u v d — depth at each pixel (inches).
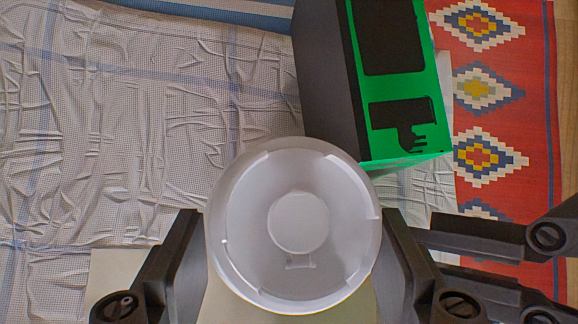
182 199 11.92
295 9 11.83
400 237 4.69
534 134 52.92
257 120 12.62
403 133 7.34
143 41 12.59
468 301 3.95
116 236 11.52
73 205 11.52
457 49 53.70
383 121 7.33
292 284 4.82
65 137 11.82
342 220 5.03
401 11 7.79
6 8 12.24
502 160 51.72
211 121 12.43
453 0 54.92
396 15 7.76
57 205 11.47
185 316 4.51
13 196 11.36
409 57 7.63
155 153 12.06
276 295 4.61
